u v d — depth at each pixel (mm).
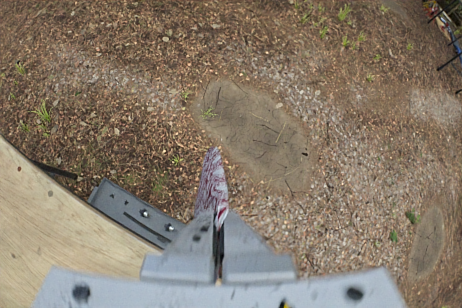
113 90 1178
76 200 298
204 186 182
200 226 104
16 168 288
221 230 105
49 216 285
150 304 56
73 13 1246
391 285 57
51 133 1076
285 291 60
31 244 270
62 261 275
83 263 281
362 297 54
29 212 280
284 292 60
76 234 288
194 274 73
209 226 104
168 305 56
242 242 93
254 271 75
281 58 1383
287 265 77
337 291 59
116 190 1075
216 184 147
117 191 1075
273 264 77
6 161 286
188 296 59
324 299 57
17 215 274
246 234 98
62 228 285
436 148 1497
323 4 1601
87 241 289
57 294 53
